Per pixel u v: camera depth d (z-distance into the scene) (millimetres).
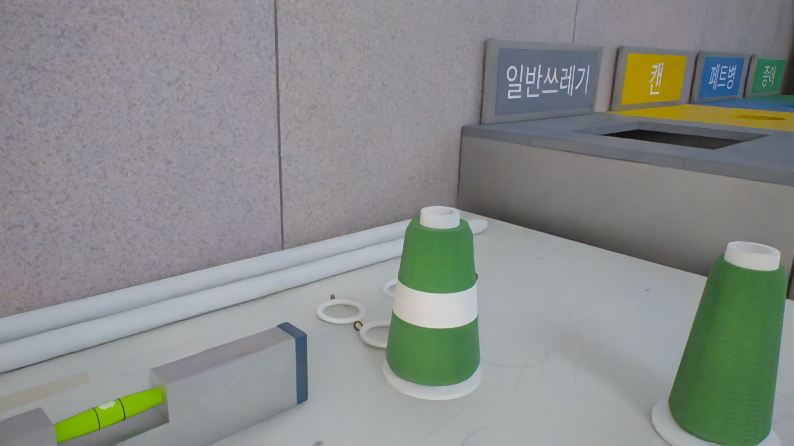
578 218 747
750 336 310
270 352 341
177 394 304
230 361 323
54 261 517
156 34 533
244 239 648
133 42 521
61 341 404
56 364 405
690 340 338
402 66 754
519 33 910
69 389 376
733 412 319
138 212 559
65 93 493
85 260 535
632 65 1162
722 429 322
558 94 997
